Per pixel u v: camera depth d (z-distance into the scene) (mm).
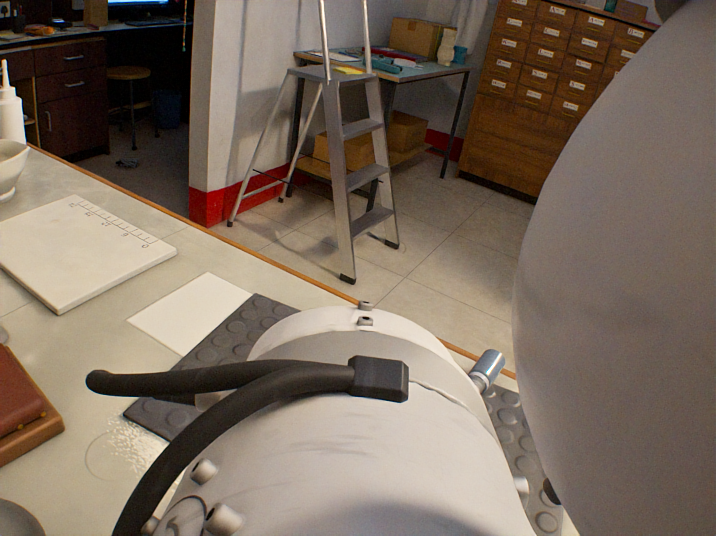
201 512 69
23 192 604
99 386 109
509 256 2572
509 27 2847
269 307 478
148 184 2634
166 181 2697
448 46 2657
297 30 2285
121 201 620
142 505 82
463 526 66
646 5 2668
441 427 89
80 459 308
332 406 88
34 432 301
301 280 533
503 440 381
